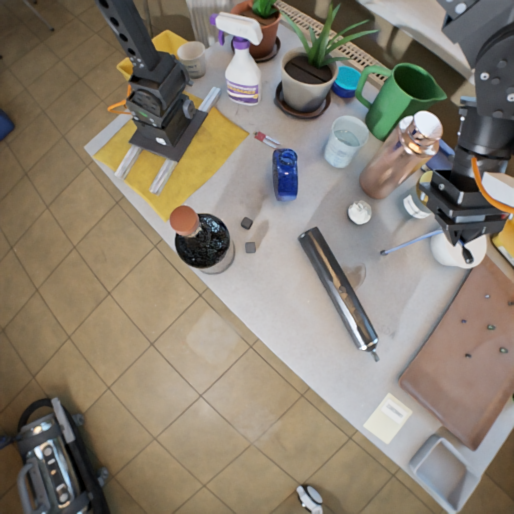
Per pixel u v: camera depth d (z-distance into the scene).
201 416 1.184
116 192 1.399
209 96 0.617
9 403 1.172
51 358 1.223
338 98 0.643
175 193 0.590
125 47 0.345
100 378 1.212
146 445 1.149
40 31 1.684
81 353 1.235
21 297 1.284
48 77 1.584
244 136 0.617
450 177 0.279
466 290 0.546
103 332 1.256
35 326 1.254
